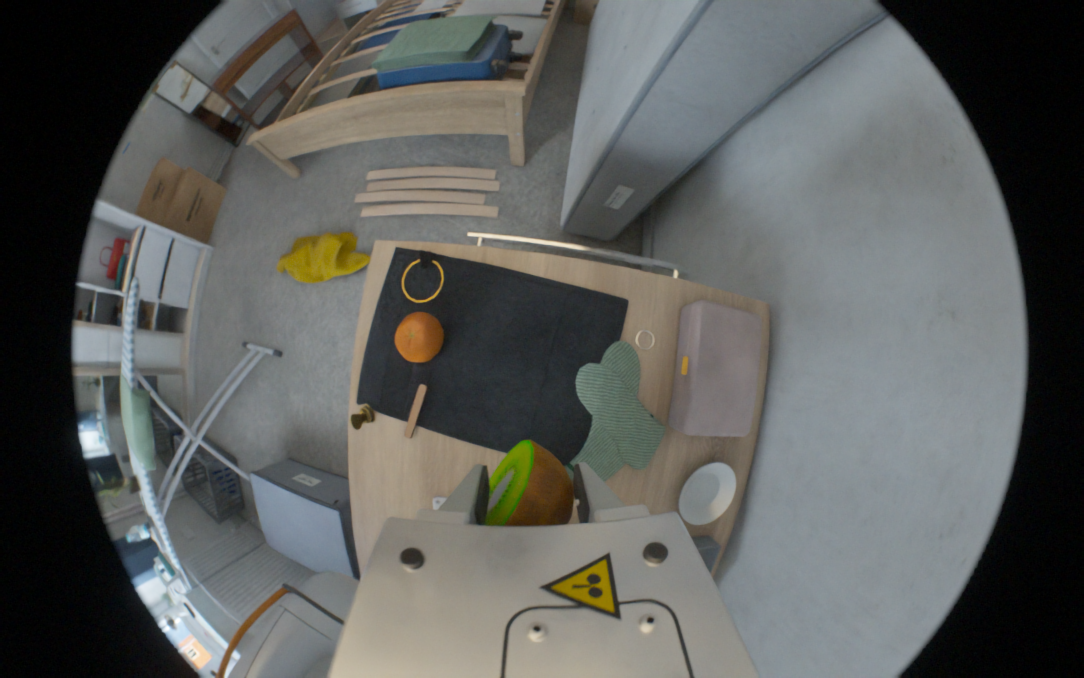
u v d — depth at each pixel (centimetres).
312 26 96.5
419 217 113.4
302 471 97.3
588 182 73.8
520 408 38.5
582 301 39.5
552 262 39.8
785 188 37.1
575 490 12.1
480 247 39.3
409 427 36.5
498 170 116.2
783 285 40.1
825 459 26.5
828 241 28.8
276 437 104.7
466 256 39.2
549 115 118.9
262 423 104.2
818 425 29.3
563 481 11.5
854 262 24.1
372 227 112.0
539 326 39.0
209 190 86.4
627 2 44.5
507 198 115.9
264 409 104.7
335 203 111.1
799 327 35.9
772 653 17.8
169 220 56.3
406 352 33.1
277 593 10.2
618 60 53.0
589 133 76.2
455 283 38.6
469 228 114.5
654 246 107.8
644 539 6.1
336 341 109.3
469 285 38.7
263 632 5.7
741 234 52.7
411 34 57.2
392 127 87.3
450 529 6.3
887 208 16.3
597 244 117.3
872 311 21.4
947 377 9.0
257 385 104.8
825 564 19.3
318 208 110.4
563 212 108.1
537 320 39.0
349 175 111.9
